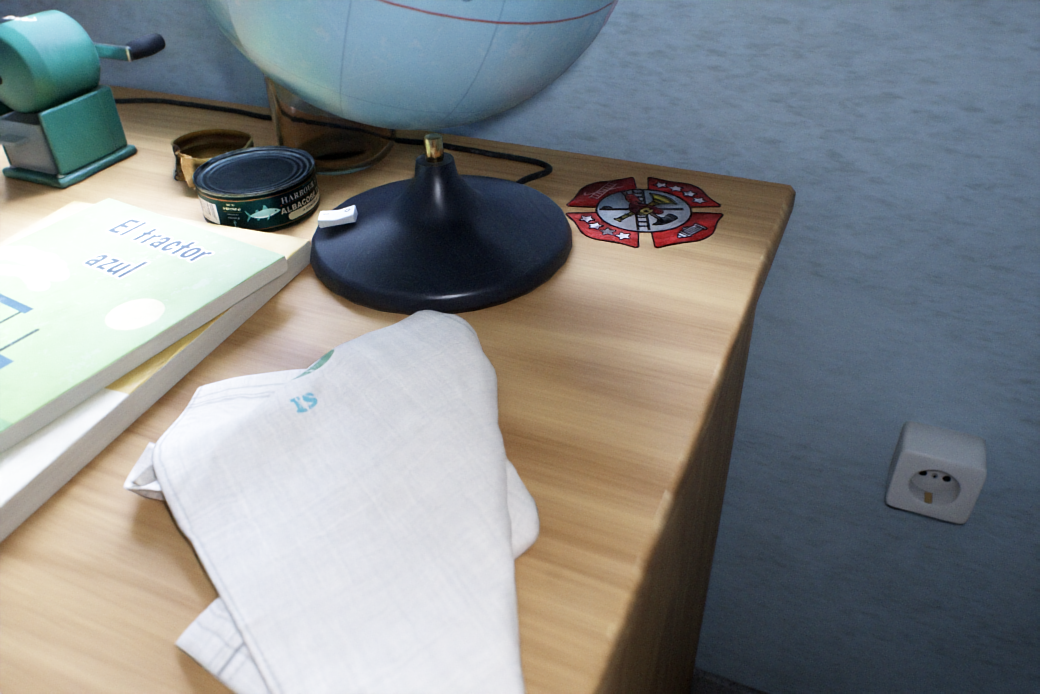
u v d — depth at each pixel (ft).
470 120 1.448
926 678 2.825
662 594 1.720
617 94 2.145
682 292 1.626
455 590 0.982
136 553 1.122
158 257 1.621
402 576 1.017
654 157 2.198
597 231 1.841
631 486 1.200
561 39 1.301
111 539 1.143
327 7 1.152
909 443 2.231
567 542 1.118
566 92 2.202
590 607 1.031
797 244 2.162
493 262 1.620
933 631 2.695
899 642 2.786
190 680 0.962
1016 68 1.737
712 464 2.085
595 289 1.644
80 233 1.716
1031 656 2.581
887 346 2.213
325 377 1.268
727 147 2.099
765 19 1.895
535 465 1.241
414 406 1.179
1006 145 1.826
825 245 2.131
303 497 1.118
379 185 2.076
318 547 1.053
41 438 1.242
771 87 1.972
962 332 2.103
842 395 2.354
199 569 1.097
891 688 2.925
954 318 2.092
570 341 1.501
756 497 2.700
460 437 1.130
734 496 2.738
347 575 1.024
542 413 1.339
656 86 2.090
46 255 1.642
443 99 1.317
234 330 1.555
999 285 1.999
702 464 1.871
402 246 1.645
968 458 2.175
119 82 2.887
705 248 1.767
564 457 1.254
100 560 1.113
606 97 2.162
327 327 1.560
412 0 1.137
